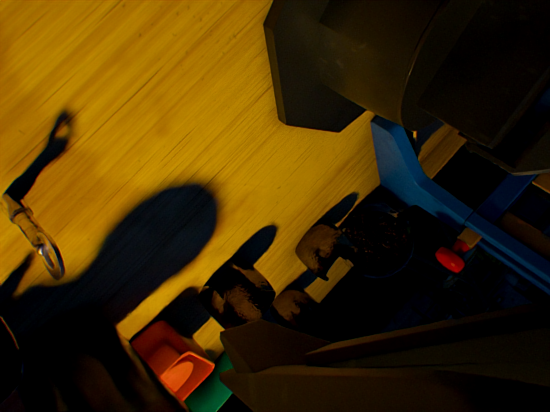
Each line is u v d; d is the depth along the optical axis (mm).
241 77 291
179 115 272
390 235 580
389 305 5154
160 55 237
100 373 279
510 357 62
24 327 289
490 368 63
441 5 254
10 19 180
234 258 432
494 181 5062
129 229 303
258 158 361
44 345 290
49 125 217
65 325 300
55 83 207
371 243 581
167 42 236
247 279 457
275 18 270
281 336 86
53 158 230
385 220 587
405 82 276
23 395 286
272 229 456
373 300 4291
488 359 63
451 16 265
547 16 264
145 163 276
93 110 229
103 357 288
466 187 4174
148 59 234
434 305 7375
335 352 76
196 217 349
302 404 60
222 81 281
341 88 326
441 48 282
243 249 437
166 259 355
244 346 81
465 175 3828
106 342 300
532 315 62
